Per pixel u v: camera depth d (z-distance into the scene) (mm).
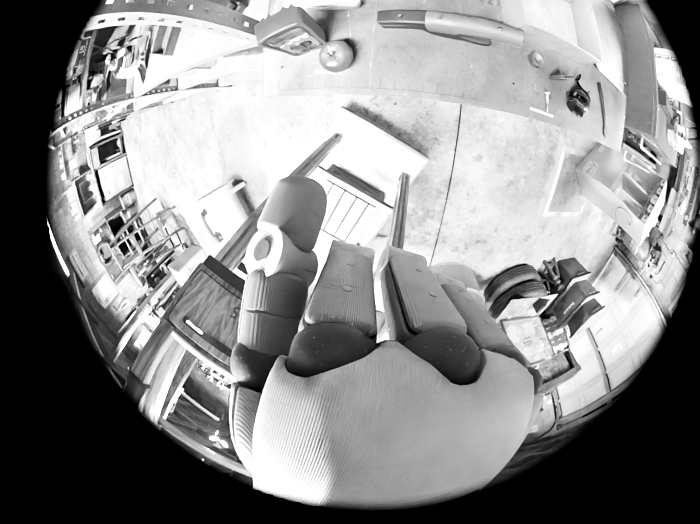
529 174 1199
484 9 255
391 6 279
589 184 988
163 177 1600
